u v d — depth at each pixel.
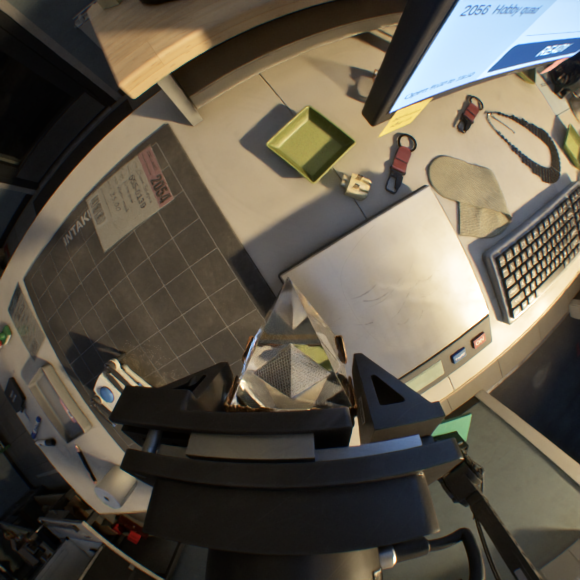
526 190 0.293
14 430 1.533
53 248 0.321
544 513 0.397
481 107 0.278
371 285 0.277
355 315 0.282
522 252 0.282
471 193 0.294
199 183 0.305
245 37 0.238
